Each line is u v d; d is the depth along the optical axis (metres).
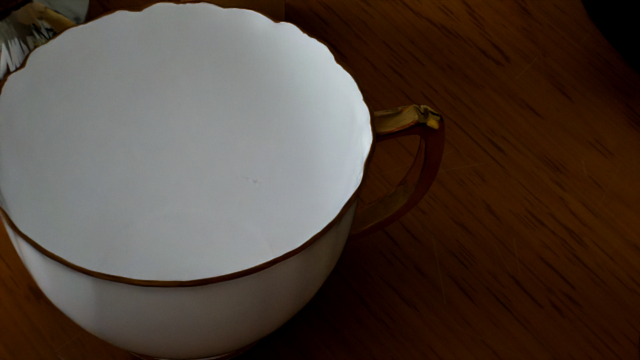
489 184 0.504
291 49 0.460
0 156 0.440
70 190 0.471
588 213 0.497
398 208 0.461
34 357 0.461
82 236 0.471
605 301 0.475
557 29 0.549
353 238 0.465
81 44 0.459
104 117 0.475
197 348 0.427
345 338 0.466
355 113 0.443
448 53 0.541
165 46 0.470
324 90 0.457
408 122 0.439
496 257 0.486
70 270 0.406
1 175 0.438
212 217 0.483
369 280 0.480
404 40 0.545
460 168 0.508
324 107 0.460
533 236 0.491
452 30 0.548
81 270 0.401
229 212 0.484
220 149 0.484
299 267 0.414
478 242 0.489
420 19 0.551
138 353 0.437
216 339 0.424
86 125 0.472
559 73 0.535
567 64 0.538
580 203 0.499
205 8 0.464
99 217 0.476
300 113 0.469
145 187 0.483
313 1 0.557
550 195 0.501
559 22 0.551
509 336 0.467
